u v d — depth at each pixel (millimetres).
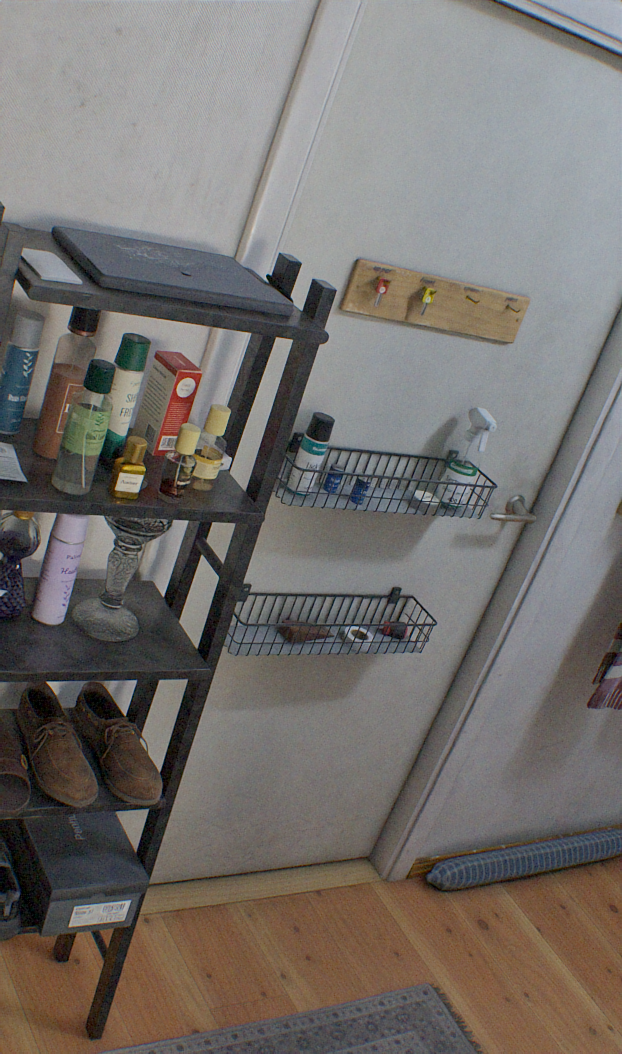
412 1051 2347
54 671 1615
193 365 1675
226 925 2521
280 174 1684
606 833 3195
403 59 1759
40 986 2188
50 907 1837
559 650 2671
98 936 2110
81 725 1940
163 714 2267
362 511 2231
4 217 1535
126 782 1821
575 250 2136
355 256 1916
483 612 2566
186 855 2532
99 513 1512
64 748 1811
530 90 1899
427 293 1987
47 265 1367
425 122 1839
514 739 2780
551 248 2106
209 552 1800
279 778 2539
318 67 1618
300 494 2041
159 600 1884
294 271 1647
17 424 1593
